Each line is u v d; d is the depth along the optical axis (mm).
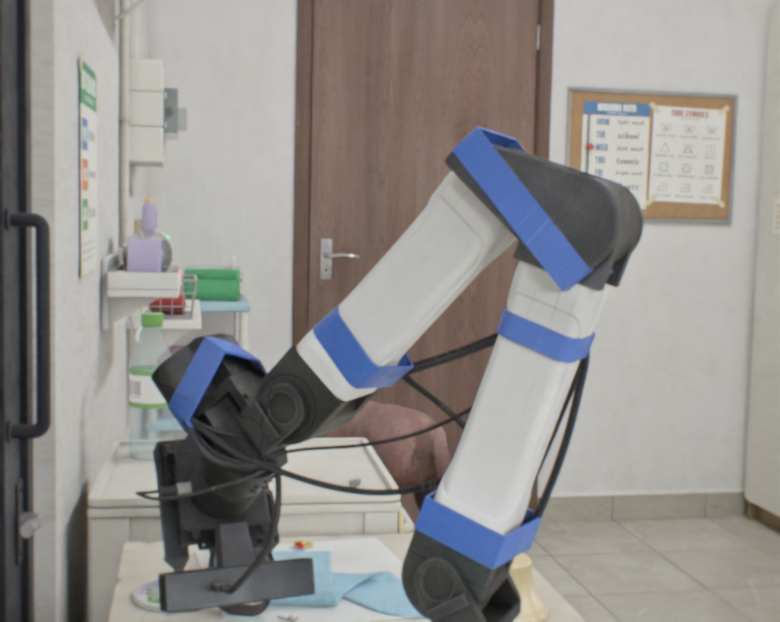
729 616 3233
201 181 3864
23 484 1216
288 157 3914
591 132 4106
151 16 3782
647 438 4272
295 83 3895
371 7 3924
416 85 3979
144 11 3465
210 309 3425
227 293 3502
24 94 1180
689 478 4321
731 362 4311
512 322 726
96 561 1358
